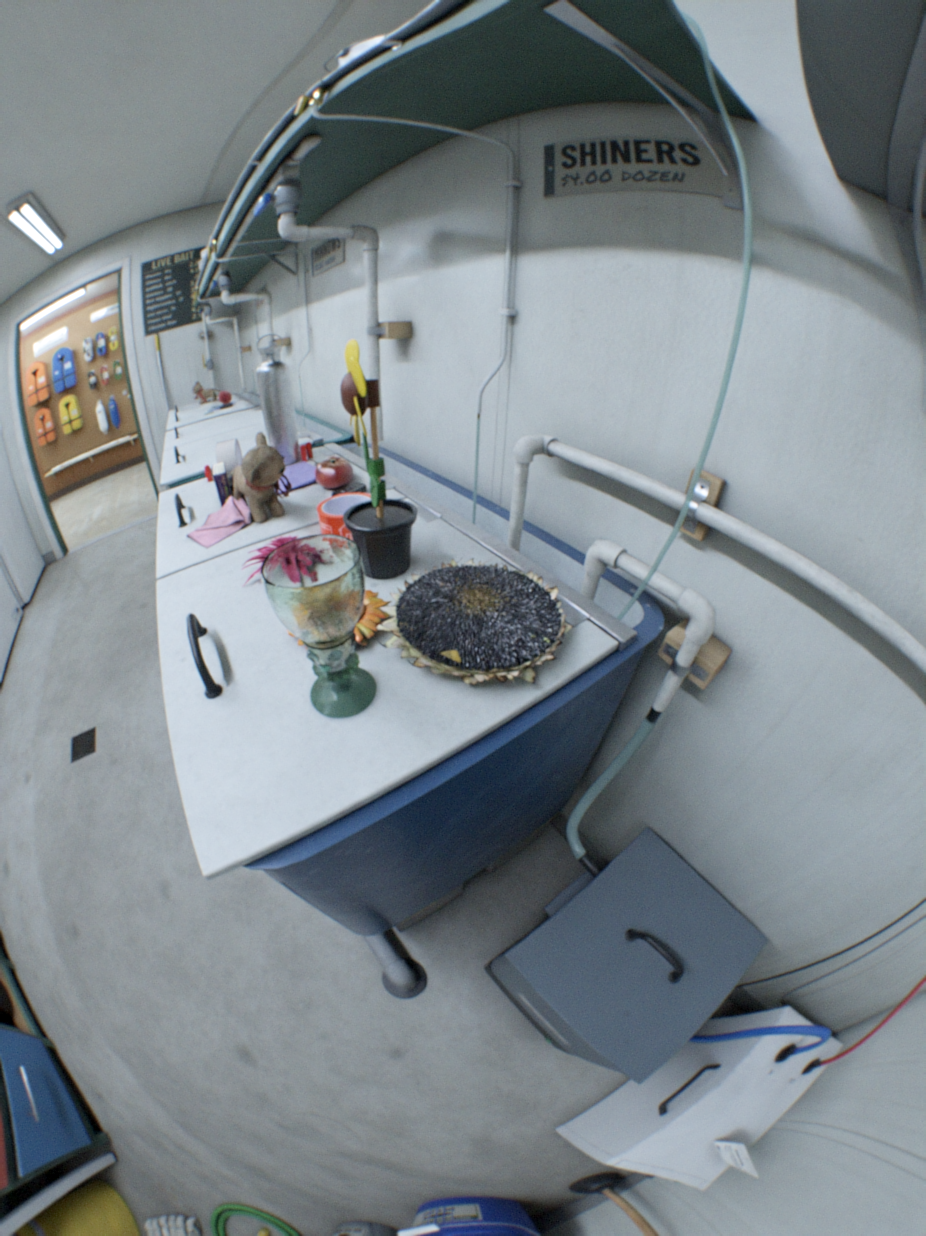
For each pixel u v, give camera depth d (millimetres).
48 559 2145
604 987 380
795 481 316
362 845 335
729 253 242
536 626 405
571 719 474
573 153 273
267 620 458
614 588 556
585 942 435
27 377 2181
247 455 570
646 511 497
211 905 799
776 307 240
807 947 384
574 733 519
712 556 438
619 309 391
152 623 1667
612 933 441
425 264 613
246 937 752
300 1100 405
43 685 1295
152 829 933
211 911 786
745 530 359
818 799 378
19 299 743
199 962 666
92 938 594
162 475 939
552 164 308
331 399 1237
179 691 366
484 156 368
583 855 565
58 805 896
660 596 528
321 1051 546
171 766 1113
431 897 630
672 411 405
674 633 475
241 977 664
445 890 656
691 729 552
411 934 811
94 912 666
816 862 384
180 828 956
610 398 467
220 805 278
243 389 2542
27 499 1807
